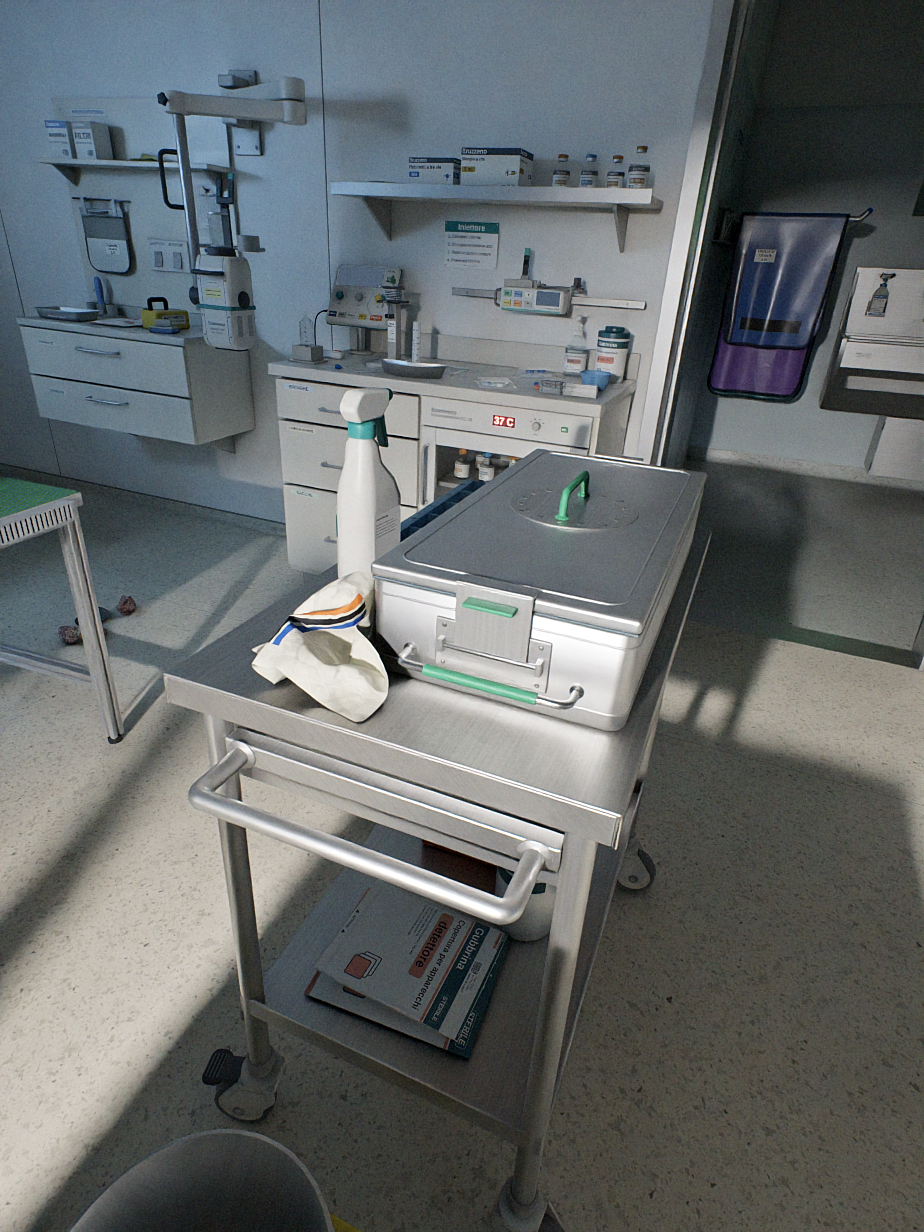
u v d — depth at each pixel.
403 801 0.734
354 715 0.708
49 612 2.659
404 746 0.672
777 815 1.872
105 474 3.811
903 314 4.367
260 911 1.522
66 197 3.199
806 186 4.359
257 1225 0.881
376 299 2.689
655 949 1.489
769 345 3.815
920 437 4.370
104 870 1.601
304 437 2.562
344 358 2.682
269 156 2.765
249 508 3.521
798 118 4.249
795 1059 1.303
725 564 3.431
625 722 0.710
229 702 0.742
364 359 2.687
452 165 2.354
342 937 1.108
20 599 2.739
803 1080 1.271
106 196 3.099
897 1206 1.114
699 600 3.047
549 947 0.742
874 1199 1.120
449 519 0.864
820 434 4.863
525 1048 1.009
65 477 3.934
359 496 0.891
